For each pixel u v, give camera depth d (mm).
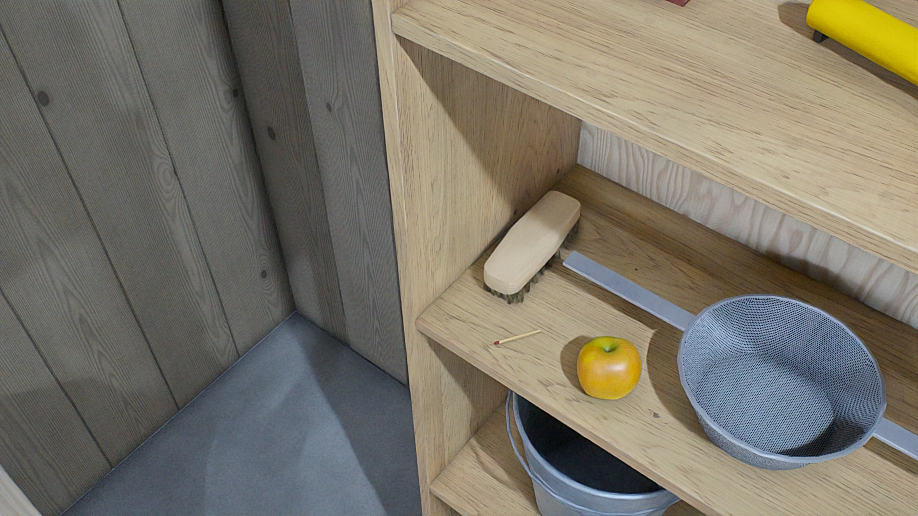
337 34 1432
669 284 1087
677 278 1093
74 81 1433
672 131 637
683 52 700
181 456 1993
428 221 969
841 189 594
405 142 857
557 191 1129
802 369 997
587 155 1214
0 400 1621
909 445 855
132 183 1632
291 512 1899
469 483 1371
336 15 1403
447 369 1210
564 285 1088
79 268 1625
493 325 1049
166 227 1756
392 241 1729
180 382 2025
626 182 1198
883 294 1036
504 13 741
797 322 982
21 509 1136
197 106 1672
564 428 1386
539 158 1128
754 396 975
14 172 1423
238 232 1941
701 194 1124
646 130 640
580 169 1227
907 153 617
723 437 890
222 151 1782
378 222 1718
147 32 1502
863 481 907
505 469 1386
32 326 1600
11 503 1117
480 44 712
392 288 1849
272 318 2201
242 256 1991
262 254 2047
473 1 754
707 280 1090
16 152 1409
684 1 739
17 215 1465
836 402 958
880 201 586
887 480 908
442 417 1280
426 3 753
